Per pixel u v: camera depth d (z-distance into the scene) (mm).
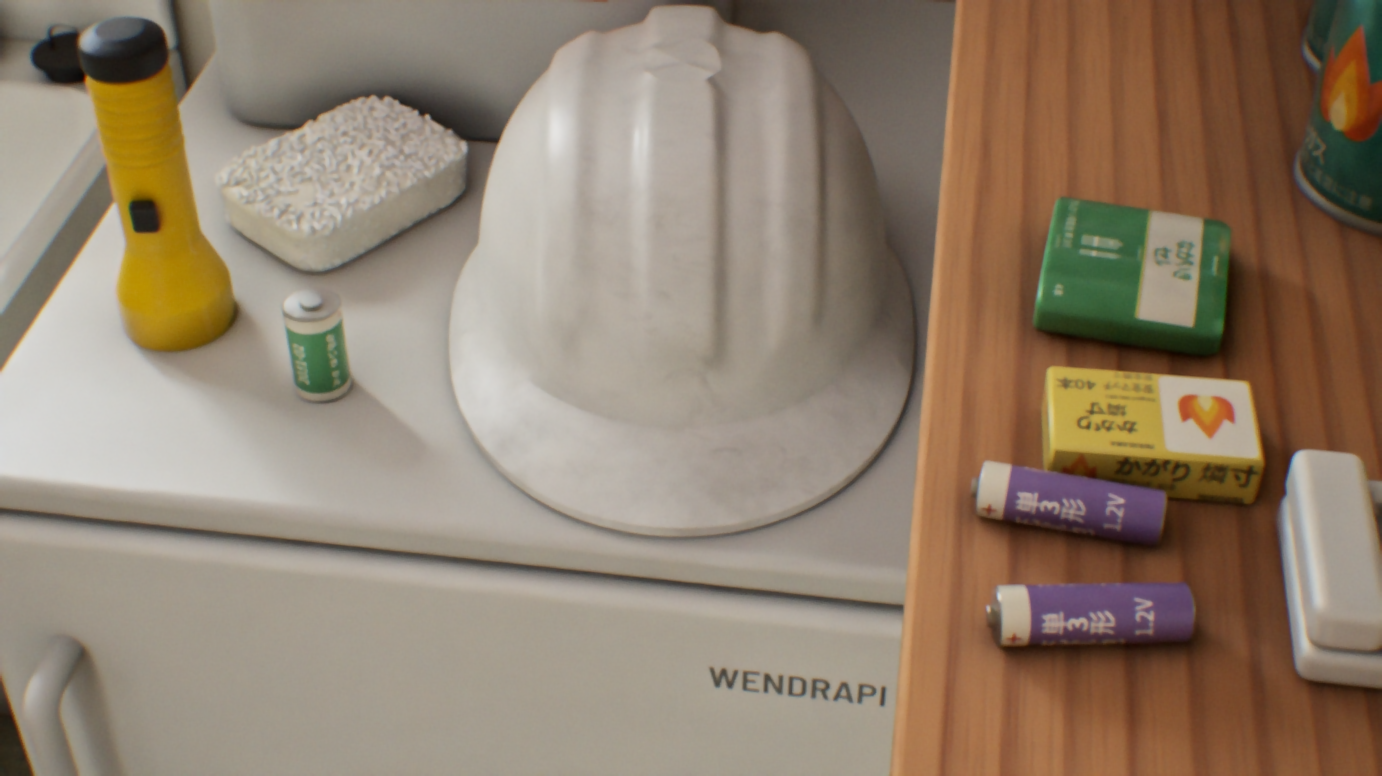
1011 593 473
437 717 903
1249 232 616
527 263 846
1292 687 468
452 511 837
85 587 882
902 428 879
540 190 837
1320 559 464
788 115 840
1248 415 522
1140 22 722
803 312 833
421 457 864
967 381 559
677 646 847
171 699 924
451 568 845
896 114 1088
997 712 462
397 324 939
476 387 882
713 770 897
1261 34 715
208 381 905
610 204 819
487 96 1044
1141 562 501
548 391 863
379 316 944
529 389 868
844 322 861
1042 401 546
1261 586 495
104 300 954
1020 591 473
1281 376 560
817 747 876
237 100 1069
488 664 874
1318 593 457
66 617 897
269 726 926
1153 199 631
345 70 1044
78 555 869
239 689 912
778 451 842
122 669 916
